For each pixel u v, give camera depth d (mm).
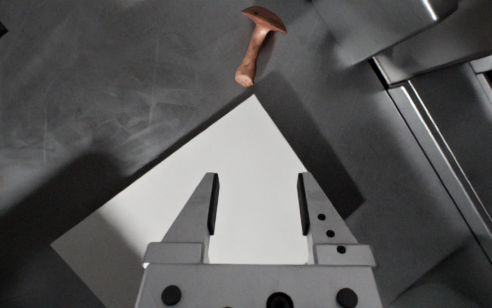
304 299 85
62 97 226
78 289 253
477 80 214
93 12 218
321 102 235
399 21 153
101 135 232
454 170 224
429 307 269
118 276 230
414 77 212
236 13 222
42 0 215
